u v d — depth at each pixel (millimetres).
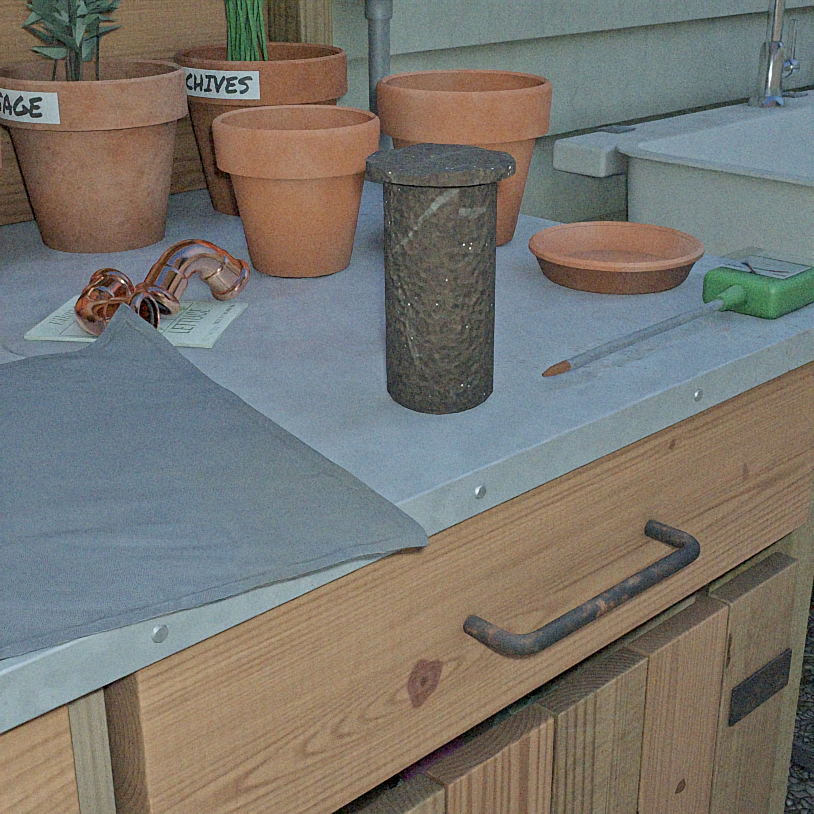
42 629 472
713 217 1398
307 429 649
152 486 583
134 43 1075
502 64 1475
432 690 642
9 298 859
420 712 640
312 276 899
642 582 682
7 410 671
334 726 597
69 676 469
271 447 625
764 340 775
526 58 1501
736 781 921
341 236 896
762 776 951
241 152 855
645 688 794
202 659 528
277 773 578
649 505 740
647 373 723
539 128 939
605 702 764
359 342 774
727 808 923
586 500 694
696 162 1382
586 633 729
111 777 538
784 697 969
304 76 1016
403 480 593
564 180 1601
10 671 451
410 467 606
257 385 707
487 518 637
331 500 571
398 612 608
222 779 554
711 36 1746
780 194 1332
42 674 461
